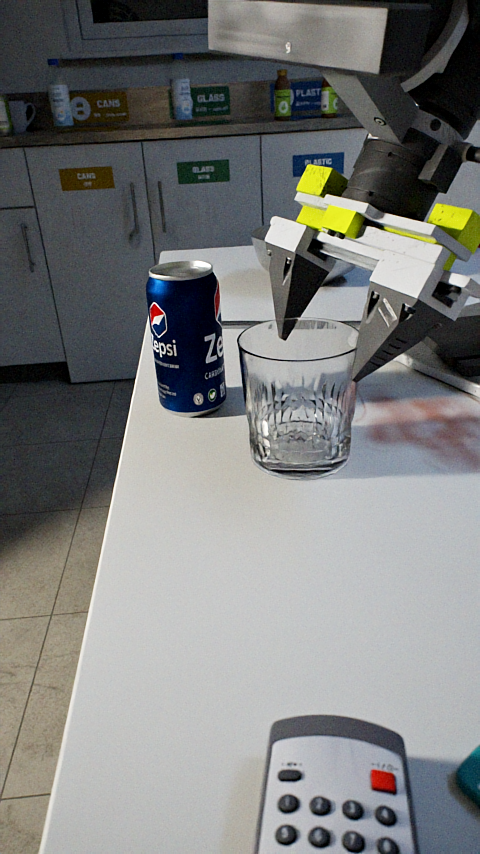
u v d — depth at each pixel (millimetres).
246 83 2417
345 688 280
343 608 323
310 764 227
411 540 369
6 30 2301
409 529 379
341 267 823
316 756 229
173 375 506
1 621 1346
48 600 1395
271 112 2470
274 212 2210
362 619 316
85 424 2159
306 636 308
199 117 2461
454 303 368
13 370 2494
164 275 489
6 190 2117
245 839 226
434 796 236
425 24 276
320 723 241
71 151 2074
